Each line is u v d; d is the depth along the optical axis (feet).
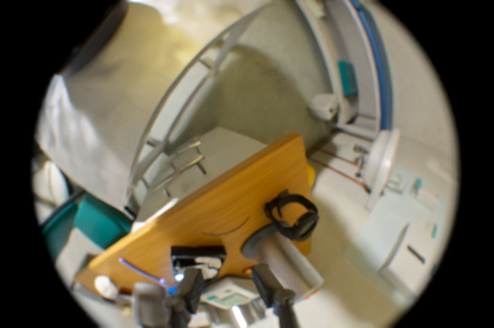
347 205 2.072
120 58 0.270
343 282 1.072
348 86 2.570
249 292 0.861
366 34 0.795
